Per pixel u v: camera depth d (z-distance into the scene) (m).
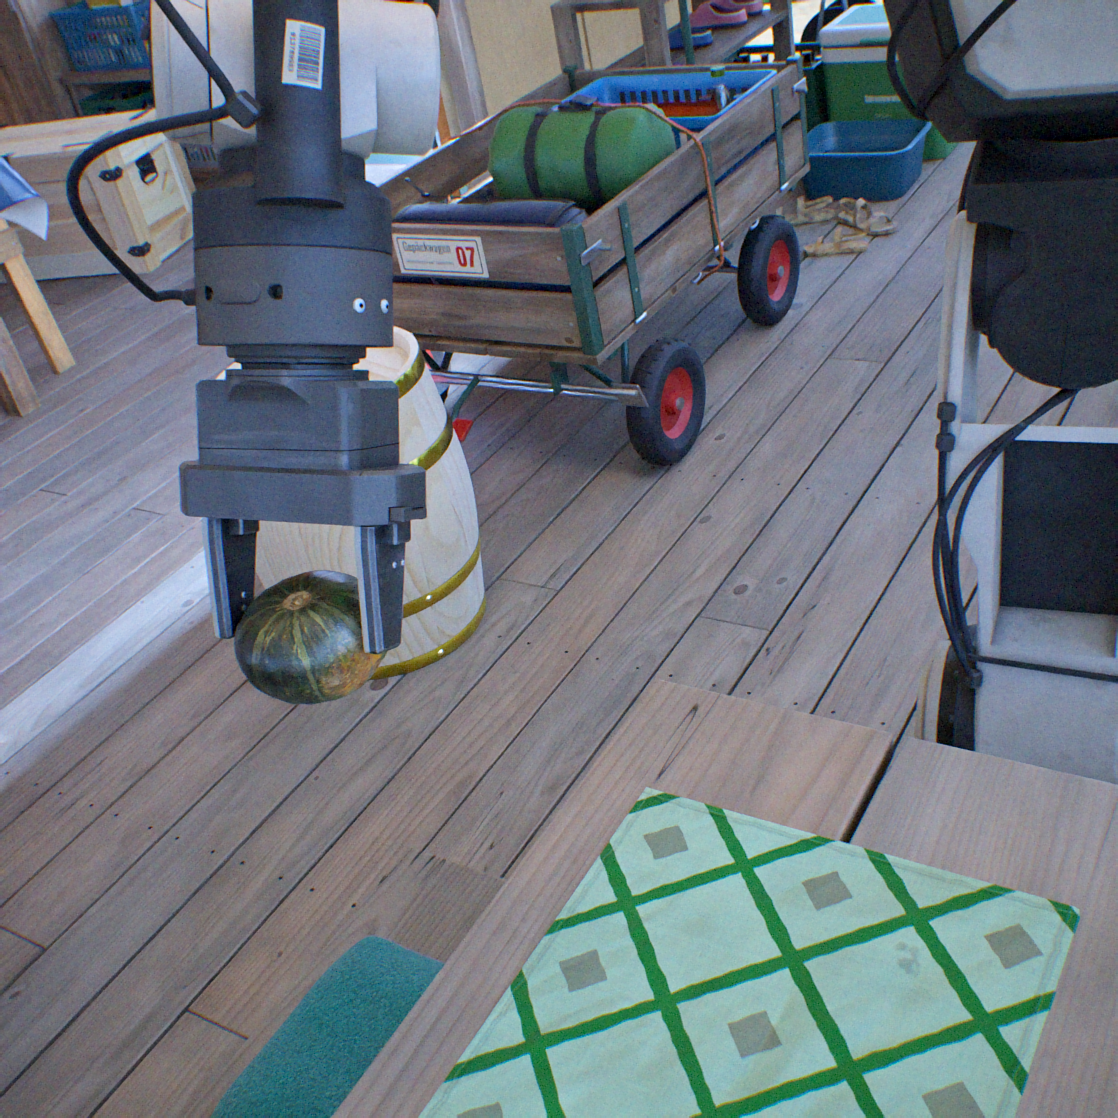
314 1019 1.034
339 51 0.520
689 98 3.116
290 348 0.557
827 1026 0.661
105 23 5.225
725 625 2.184
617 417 2.882
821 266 3.386
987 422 2.583
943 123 0.764
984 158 0.798
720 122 2.652
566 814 0.822
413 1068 0.685
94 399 3.507
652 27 3.216
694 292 3.392
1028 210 0.780
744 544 2.375
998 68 0.697
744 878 0.752
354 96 0.546
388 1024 1.017
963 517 0.882
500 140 2.701
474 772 1.989
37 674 2.431
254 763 2.100
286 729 2.160
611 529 2.502
